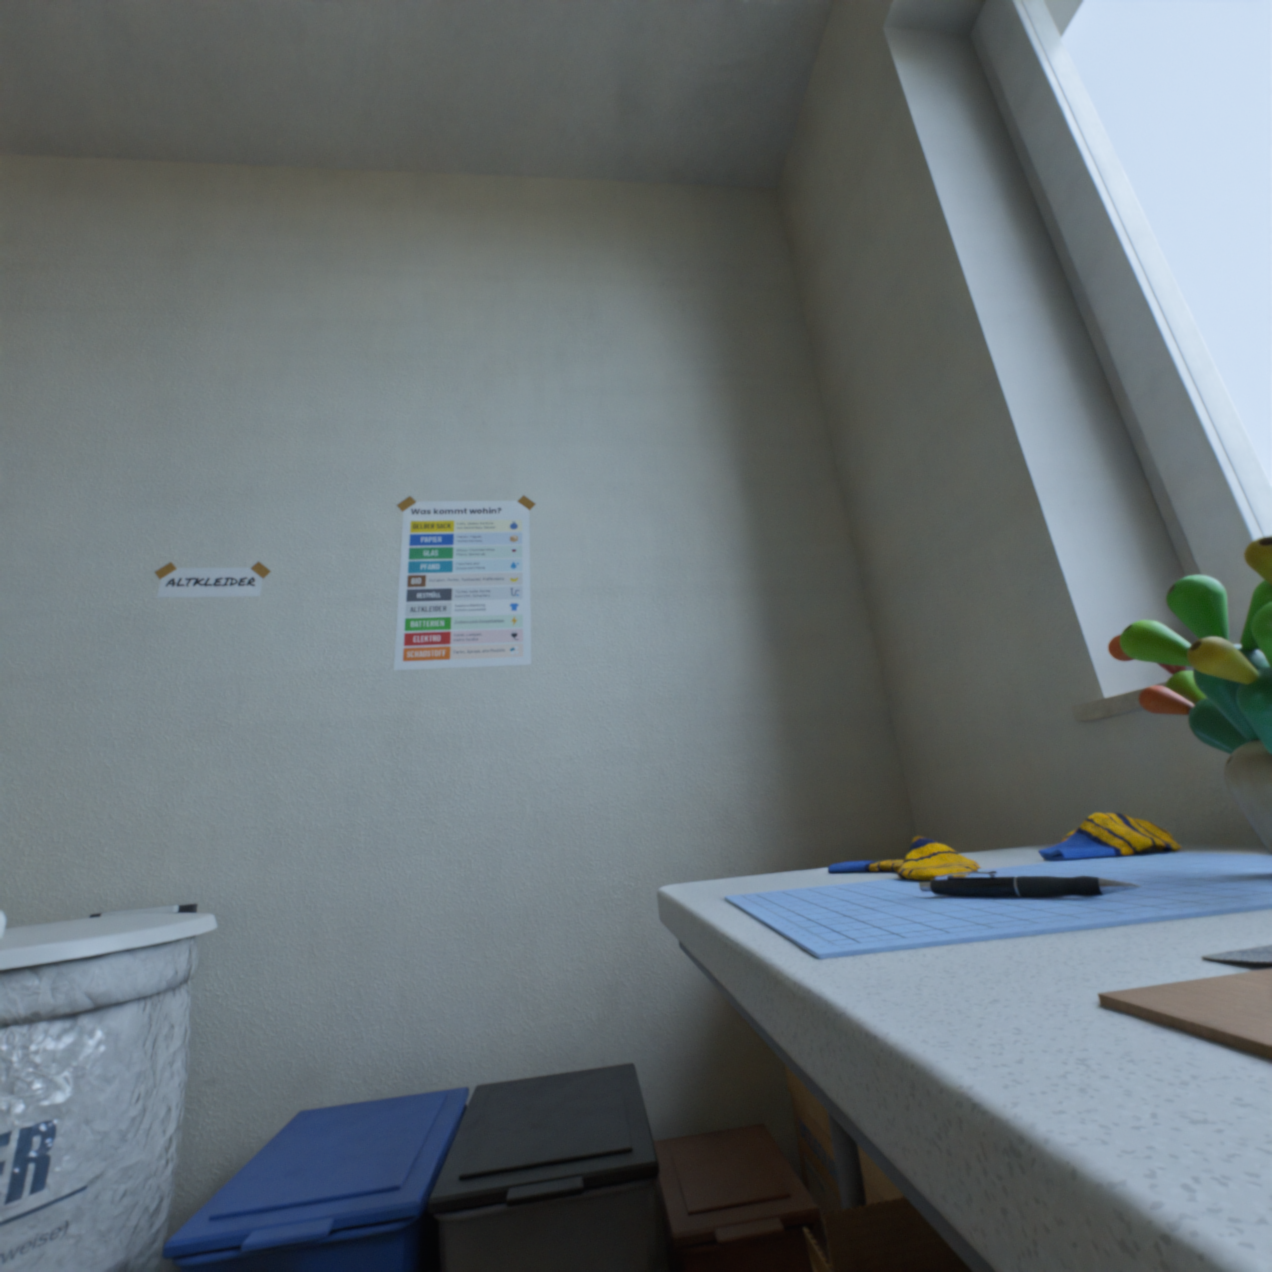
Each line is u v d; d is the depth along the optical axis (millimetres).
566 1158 781
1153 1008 191
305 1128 940
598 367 1655
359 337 1604
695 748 1349
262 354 1556
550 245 1777
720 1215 842
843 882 639
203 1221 725
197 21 1448
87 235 1617
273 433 1488
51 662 1265
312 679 1310
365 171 1794
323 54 1529
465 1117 937
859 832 1328
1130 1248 108
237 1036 1095
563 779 1298
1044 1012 206
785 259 1859
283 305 1611
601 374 1648
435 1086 1102
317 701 1296
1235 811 689
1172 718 755
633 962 1200
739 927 427
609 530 1500
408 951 1166
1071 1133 132
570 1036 1149
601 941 1206
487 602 1406
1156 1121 133
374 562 1409
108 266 1593
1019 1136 137
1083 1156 124
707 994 1196
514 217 1798
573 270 1756
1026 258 1122
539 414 1586
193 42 1484
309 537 1412
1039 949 290
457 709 1322
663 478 1564
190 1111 1054
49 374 1475
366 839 1220
